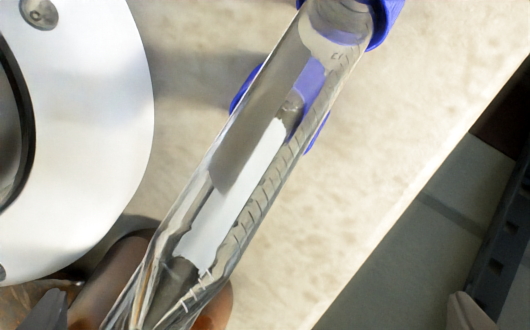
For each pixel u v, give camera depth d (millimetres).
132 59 379
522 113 1447
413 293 1264
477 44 346
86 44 367
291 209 400
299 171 390
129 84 378
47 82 378
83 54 368
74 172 395
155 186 414
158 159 407
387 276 1264
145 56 384
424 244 1302
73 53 368
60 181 399
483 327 231
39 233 415
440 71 354
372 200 387
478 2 339
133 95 381
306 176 391
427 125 366
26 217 413
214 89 384
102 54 369
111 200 399
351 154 380
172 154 404
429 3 344
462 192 1358
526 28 338
